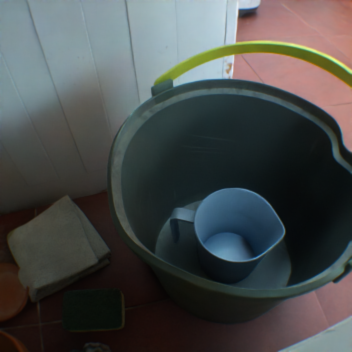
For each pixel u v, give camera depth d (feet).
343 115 2.836
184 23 1.417
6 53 1.282
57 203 1.804
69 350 1.373
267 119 1.374
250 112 1.387
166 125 1.365
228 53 1.231
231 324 1.440
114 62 1.497
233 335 1.404
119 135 1.149
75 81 1.516
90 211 1.886
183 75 1.665
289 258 1.625
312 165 1.317
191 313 1.446
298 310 1.454
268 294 0.746
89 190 2.231
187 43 1.511
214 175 1.738
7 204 2.114
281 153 1.448
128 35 1.399
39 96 1.526
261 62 3.430
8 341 1.170
